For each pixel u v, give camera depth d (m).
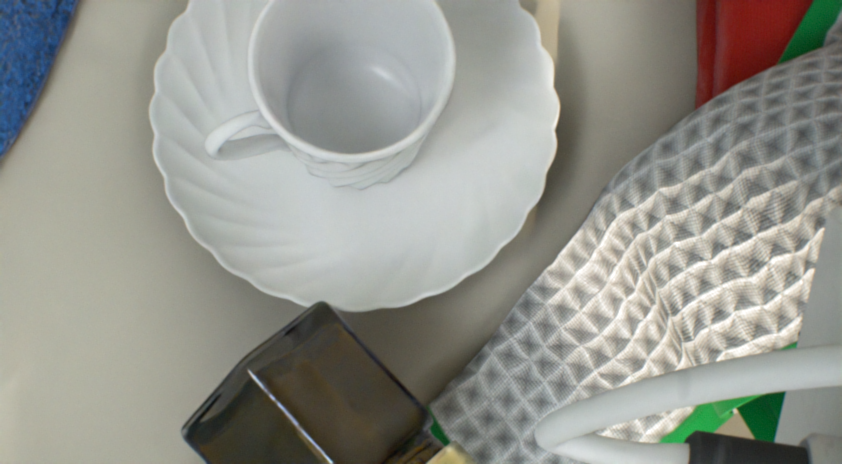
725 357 0.391
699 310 0.395
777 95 0.390
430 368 0.449
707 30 0.453
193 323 0.451
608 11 0.472
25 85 0.460
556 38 0.470
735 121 0.393
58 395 0.446
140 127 0.463
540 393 0.436
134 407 0.446
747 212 0.381
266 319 0.452
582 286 0.440
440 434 0.433
